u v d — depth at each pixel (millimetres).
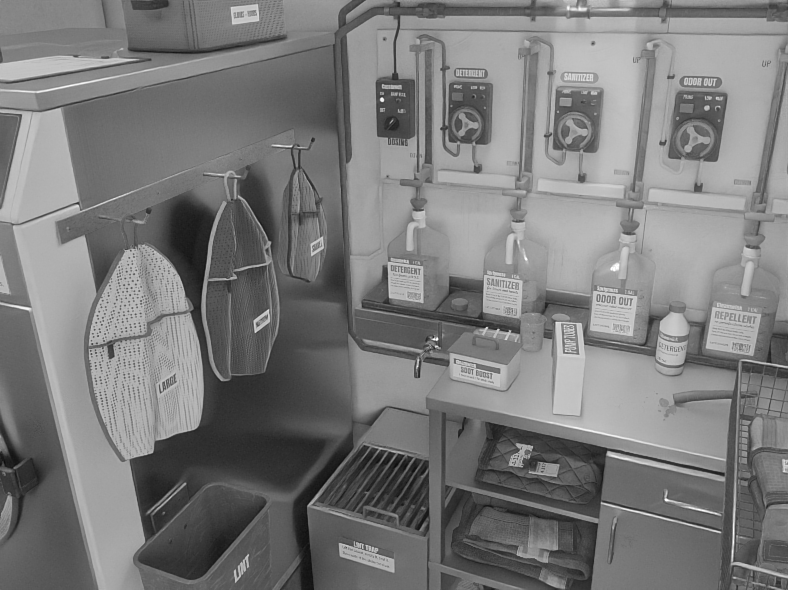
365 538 2094
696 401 1749
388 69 2132
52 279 1219
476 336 1840
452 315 2144
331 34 1926
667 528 1644
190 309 1395
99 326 1249
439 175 2166
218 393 1702
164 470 1562
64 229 1222
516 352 1817
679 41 1810
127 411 1307
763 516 1156
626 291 1923
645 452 1615
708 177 1900
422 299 2178
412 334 2208
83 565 1440
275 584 2091
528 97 1990
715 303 1845
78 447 1326
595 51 1894
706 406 1729
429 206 2268
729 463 1266
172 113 1427
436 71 2078
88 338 1241
